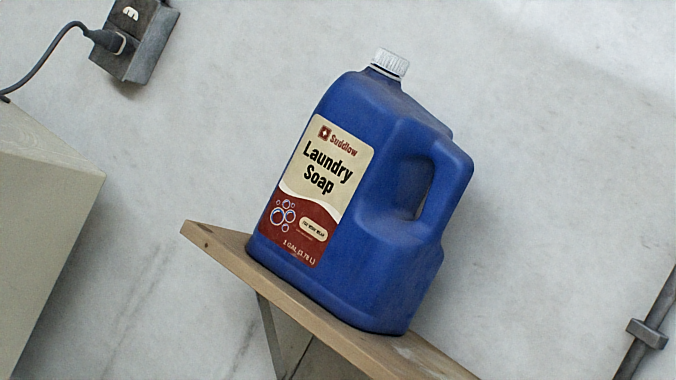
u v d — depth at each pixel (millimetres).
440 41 1976
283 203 1856
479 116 1922
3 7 2490
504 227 1874
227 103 2171
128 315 2214
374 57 1870
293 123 2095
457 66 1954
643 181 1776
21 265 2140
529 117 1879
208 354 2114
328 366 1992
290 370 2022
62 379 2270
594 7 1852
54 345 2291
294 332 2034
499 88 1911
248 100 2149
